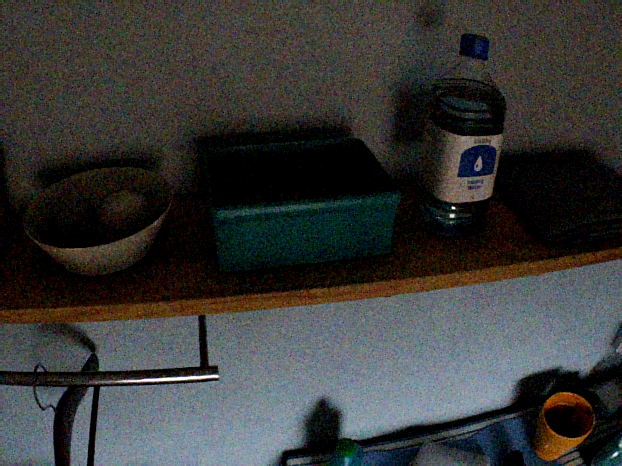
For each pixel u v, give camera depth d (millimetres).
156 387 909
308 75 652
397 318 909
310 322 878
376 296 565
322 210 538
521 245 614
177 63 615
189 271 568
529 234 635
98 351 842
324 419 1038
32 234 533
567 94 723
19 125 613
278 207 525
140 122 647
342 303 867
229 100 653
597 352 1133
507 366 1062
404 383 1017
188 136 669
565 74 704
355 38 635
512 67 687
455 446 1060
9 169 642
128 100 628
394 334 931
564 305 991
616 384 1162
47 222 556
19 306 503
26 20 541
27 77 581
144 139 660
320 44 633
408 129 716
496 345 1010
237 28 605
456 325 950
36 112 609
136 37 587
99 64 595
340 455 859
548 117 741
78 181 632
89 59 589
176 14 581
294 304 551
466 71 681
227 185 662
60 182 617
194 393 932
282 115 676
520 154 769
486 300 929
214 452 1049
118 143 656
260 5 594
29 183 659
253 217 526
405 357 972
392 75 670
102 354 847
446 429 1108
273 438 1049
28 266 564
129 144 660
